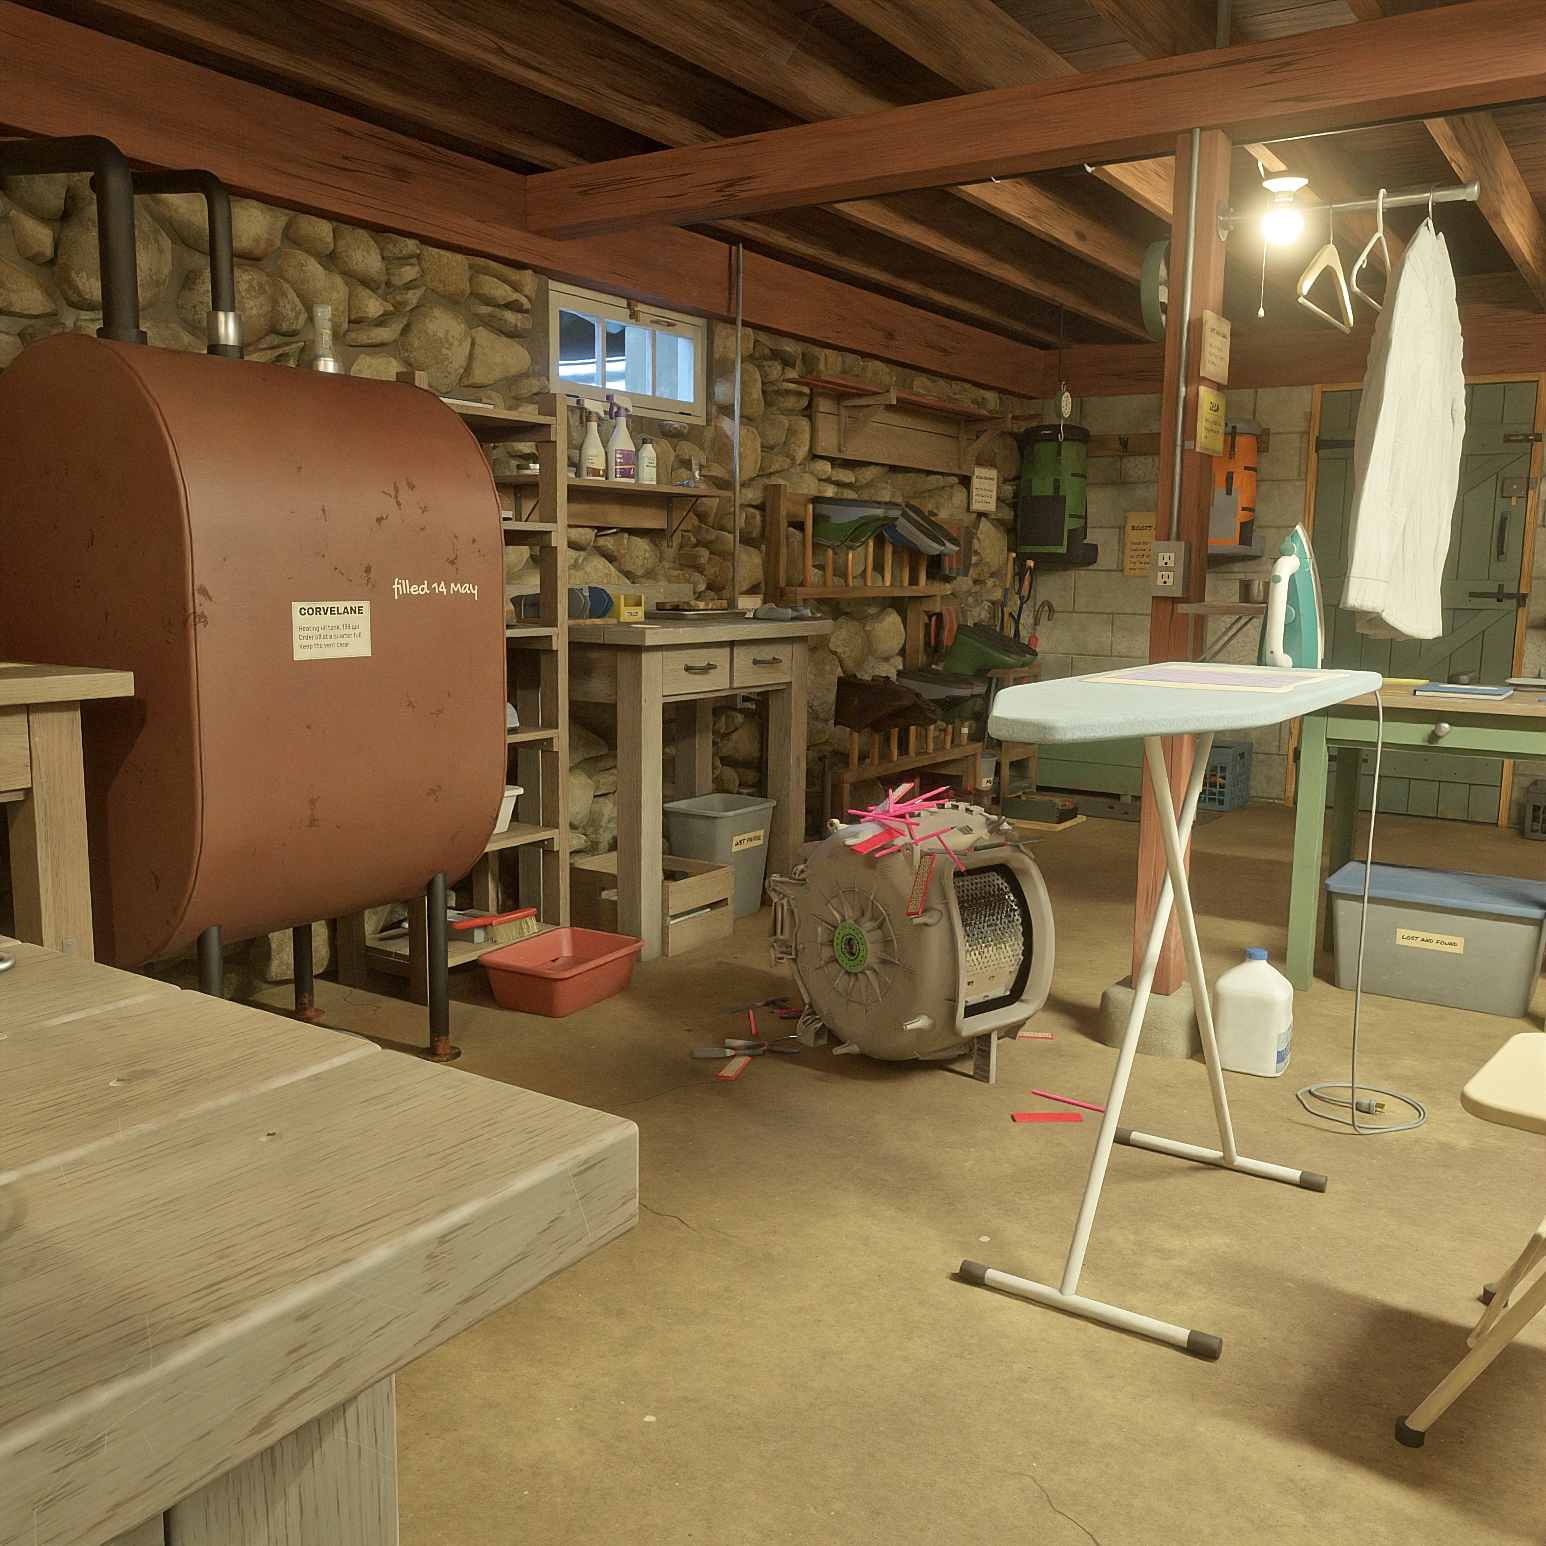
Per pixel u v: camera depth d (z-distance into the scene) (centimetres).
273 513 240.5
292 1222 40.7
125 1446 32.9
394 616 264.0
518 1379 182.8
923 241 455.9
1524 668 579.7
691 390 468.1
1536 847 549.6
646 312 444.1
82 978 63.7
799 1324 197.0
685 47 284.8
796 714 425.5
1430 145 404.5
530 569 407.7
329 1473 46.1
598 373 430.5
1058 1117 271.1
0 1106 48.8
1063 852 526.1
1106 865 504.2
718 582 475.5
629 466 408.3
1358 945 354.4
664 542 450.3
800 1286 207.4
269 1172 43.9
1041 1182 243.7
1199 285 289.9
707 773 450.9
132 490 233.0
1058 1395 181.1
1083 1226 204.6
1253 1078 295.1
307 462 248.2
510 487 384.2
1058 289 548.7
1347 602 254.0
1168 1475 165.4
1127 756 635.5
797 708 425.7
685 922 383.6
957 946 272.4
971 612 642.6
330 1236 39.9
